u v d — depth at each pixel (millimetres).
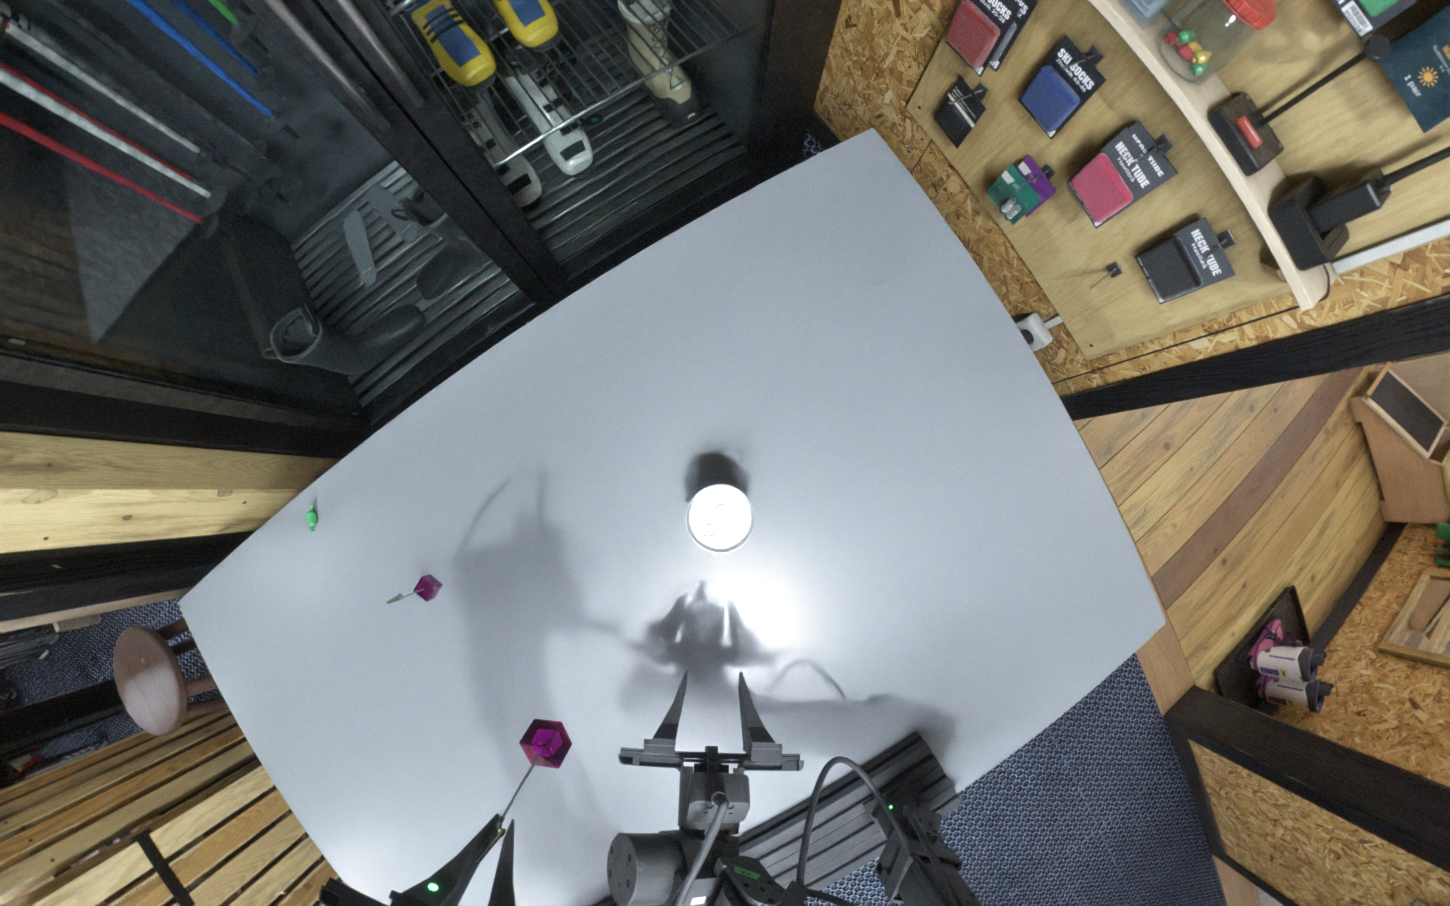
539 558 675
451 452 680
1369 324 433
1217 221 582
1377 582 1322
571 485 678
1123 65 564
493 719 667
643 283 687
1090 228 824
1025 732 666
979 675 669
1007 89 786
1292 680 1206
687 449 680
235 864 738
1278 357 601
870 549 675
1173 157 588
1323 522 1444
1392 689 991
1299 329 549
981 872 1410
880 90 1108
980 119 893
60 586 572
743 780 384
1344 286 450
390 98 515
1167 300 729
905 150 1184
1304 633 1410
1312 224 398
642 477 678
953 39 723
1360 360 467
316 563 674
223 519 857
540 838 660
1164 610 1435
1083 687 668
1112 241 795
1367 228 376
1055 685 668
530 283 1144
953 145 1010
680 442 680
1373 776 698
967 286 688
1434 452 1250
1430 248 316
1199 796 1369
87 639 1431
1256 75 404
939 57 868
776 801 663
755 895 349
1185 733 1327
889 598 673
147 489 617
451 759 664
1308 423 1458
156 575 799
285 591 672
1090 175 678
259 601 672
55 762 1150
